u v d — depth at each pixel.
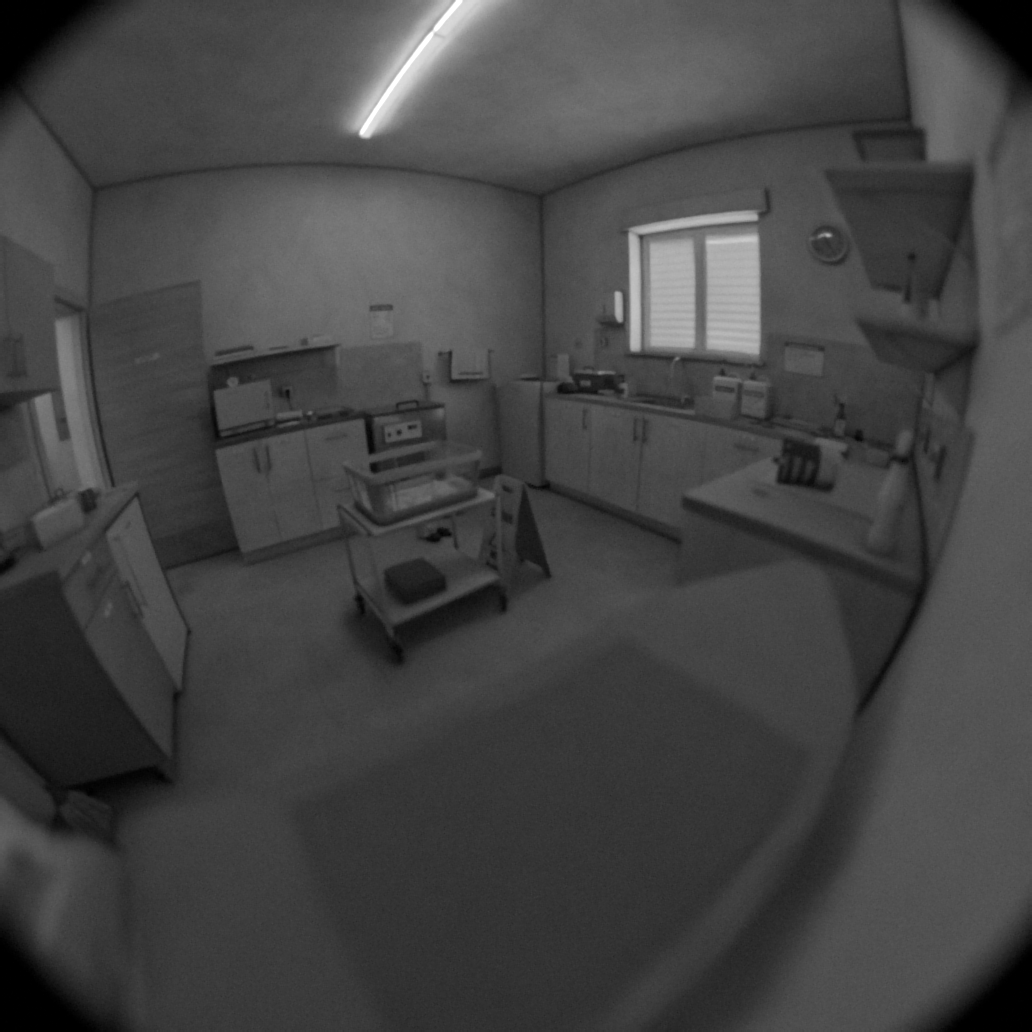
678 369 2.903
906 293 0.531
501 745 0.359
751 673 0.423
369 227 2.609
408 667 1.620
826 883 0.209
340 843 0.240
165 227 1.601
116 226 1.329
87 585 0.718
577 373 3.373
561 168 2.705
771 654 0.448
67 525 0.731
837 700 0.349
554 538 2.791
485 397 3.862
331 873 0.211
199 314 1.966
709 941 0.152
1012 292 0.172
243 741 1.128
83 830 0.467
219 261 1.998
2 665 0.422
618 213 2.762
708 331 2.763
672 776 0.308
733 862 0.210
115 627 0.834
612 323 3.203
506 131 2.050
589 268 3.281
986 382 0.302
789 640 0.467
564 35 0.989
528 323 3.878
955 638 0.255
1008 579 0.166
